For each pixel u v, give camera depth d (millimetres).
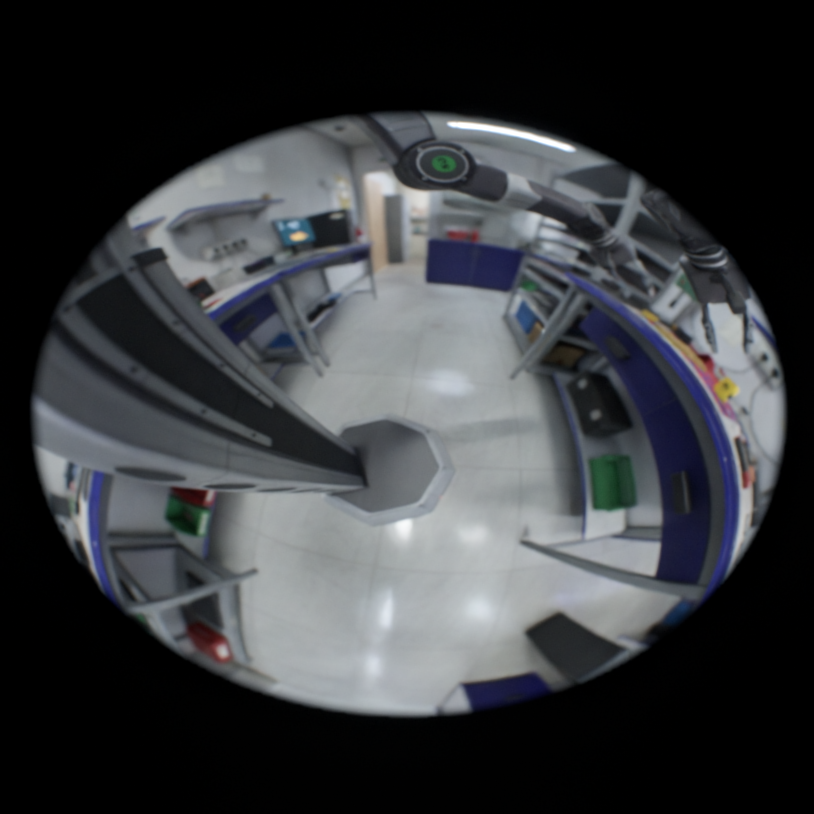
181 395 74
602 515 499
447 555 598
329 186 594
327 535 642
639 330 225
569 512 654
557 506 679
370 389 1059
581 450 676
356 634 337
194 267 364
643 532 330
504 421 940
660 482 180
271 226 581
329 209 893
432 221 1434
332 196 771
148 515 315
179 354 74
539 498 712
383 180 1171
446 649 272
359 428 648
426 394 1037
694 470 110
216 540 544
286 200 470
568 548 549
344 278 1856
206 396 100
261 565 516
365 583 520
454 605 448
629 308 239
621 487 553
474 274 1815
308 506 711
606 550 491
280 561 545
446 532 657
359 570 556
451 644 295
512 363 1186
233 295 356
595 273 398
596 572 208
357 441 622
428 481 548
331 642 283
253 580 455
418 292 1885
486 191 91
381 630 363
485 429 917
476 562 570
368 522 514
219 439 105
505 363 1184
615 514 488
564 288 780
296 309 708
